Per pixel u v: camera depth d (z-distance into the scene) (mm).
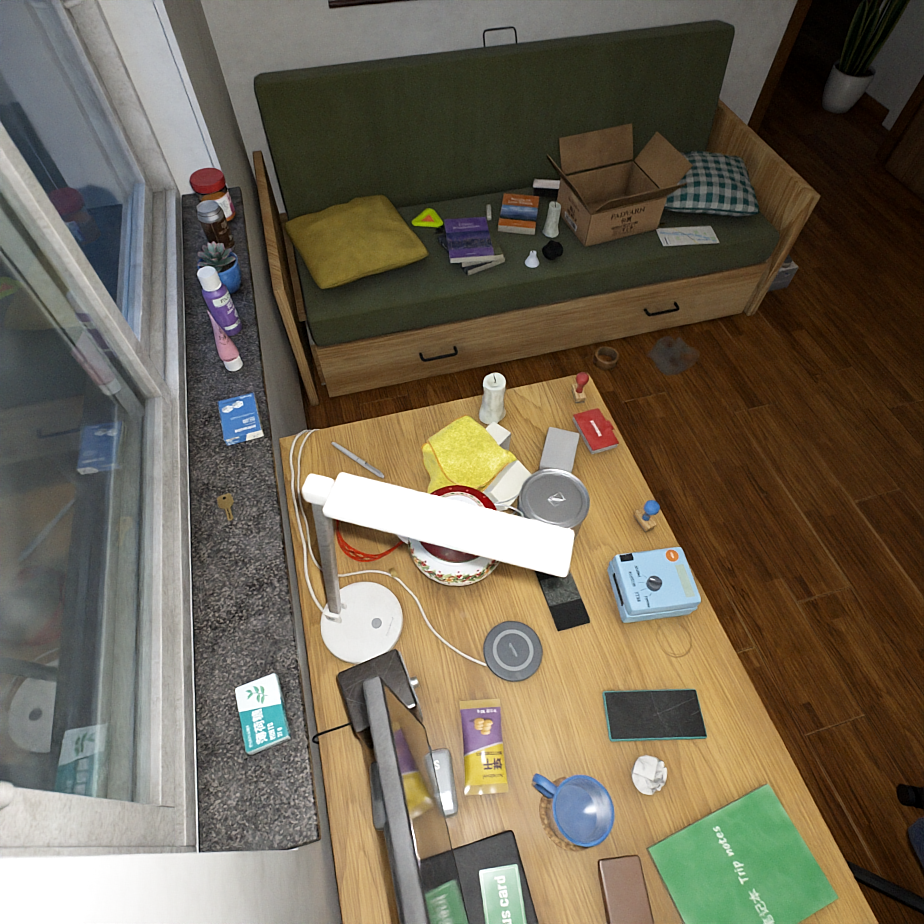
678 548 1023
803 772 1558
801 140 3307
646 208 2065
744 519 1975
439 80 2009
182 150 1343
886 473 2081
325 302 1937
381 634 983
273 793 726
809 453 2126
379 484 625
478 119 2131
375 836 844
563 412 1274
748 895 800
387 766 504
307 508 1138
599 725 928
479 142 2188
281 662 813
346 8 1920
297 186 2125
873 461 2109
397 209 2226
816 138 3320
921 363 2374
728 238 2141
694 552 1907
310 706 989
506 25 2089
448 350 2178
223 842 697
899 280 2654
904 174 3042
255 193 2168
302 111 1965
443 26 2038
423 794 608
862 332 2469
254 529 925
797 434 2173
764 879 810
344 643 975
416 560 971
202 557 898
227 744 755
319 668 973
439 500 618
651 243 2121
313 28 1940
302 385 2208
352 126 2037
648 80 2196
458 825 852
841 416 2221
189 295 1222
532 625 1015
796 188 2112
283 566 891
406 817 484
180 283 1221
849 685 1682
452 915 575
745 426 2191
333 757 900
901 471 2086
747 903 795
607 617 1024
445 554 927
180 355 1098
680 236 2143
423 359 2130
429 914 456
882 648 1741
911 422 2208
